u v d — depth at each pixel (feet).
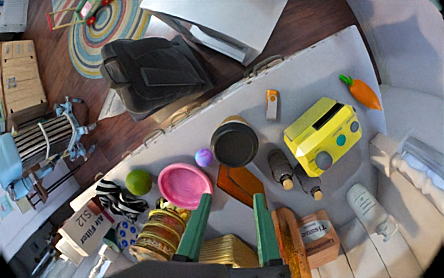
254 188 0.970
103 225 1.342
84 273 2.645
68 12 3.417
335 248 0.807
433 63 0.901
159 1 1.357
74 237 0.919
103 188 1.115
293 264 0.663
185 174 1.150
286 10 3.175
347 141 0.674
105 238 1.412
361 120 0.933
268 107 0.956
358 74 0.846
